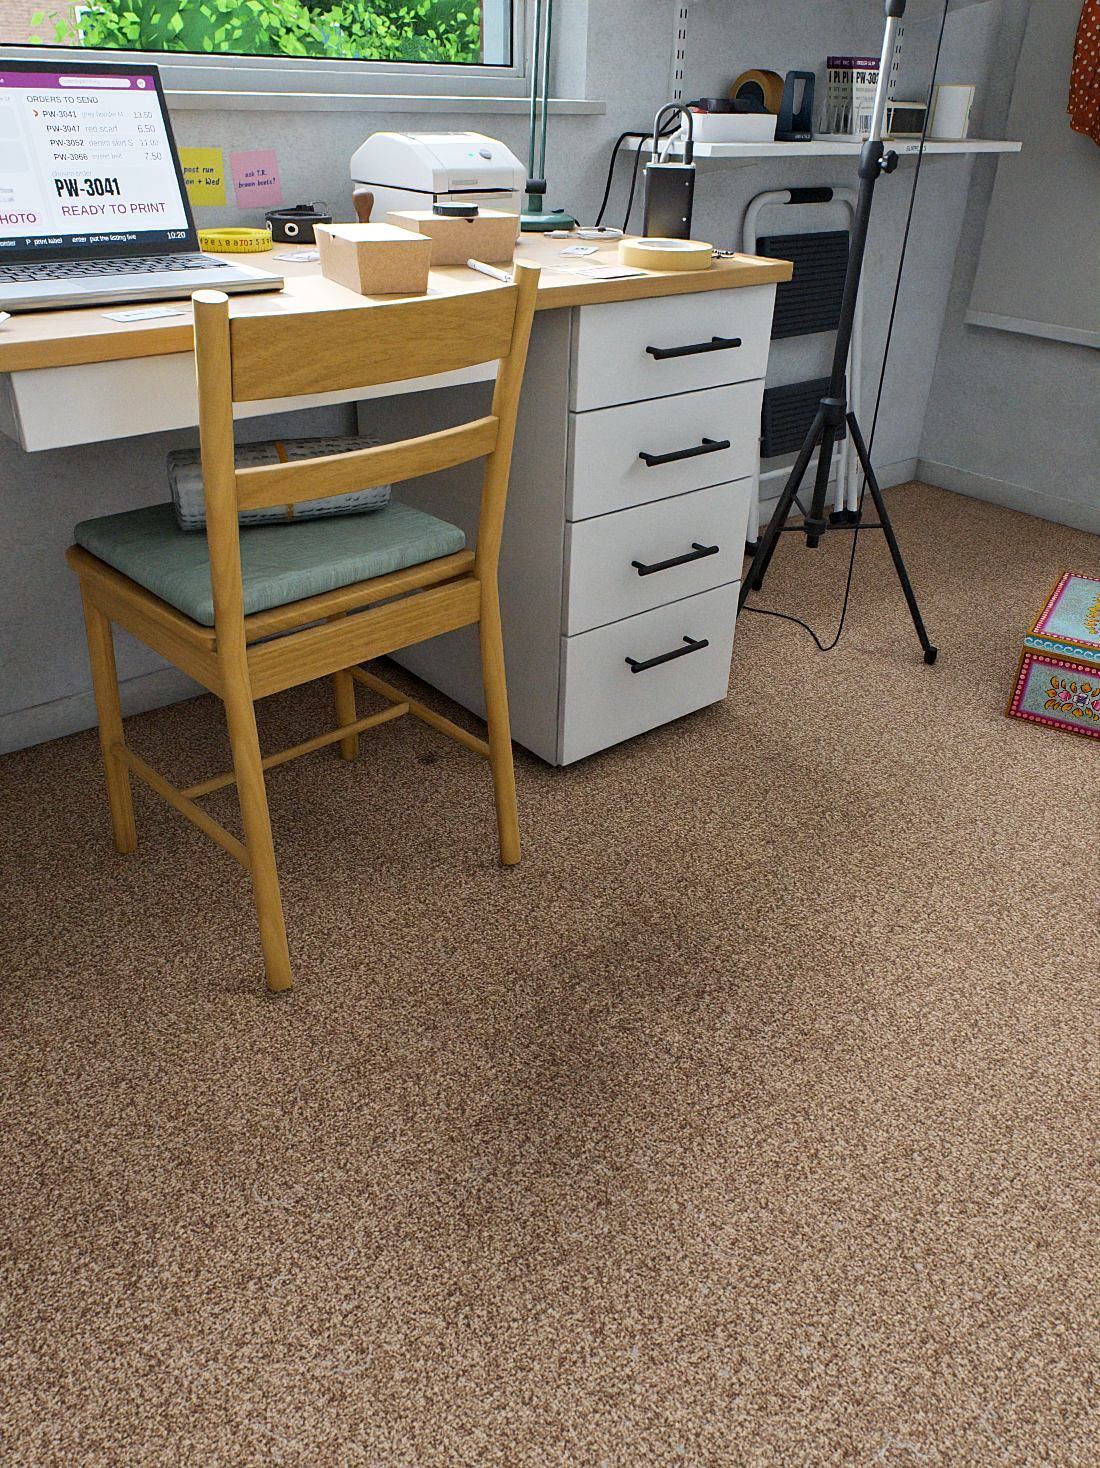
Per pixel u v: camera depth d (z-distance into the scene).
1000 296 2.802
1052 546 2.745
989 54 2.651
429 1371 0.953
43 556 1.701
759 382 1.670
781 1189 1.121
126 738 1.831
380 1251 1.049
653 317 1.480
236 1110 1.185
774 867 1.583
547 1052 1.269
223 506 1.036
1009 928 1.483
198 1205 1.085
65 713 1.814
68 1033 1.272
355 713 1.765
